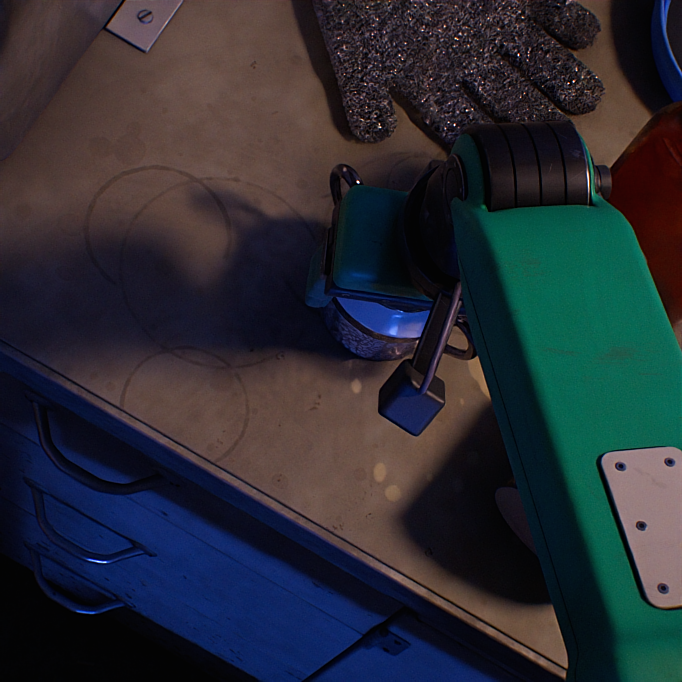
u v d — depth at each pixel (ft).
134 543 4.280
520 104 3.341
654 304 2.077
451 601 3.029
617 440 1.934
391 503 3.067
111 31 3.266
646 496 1.882
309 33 3.357
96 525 4.359
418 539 3.054
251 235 3.189
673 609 1.796
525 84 3.388
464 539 3.071
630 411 1.963
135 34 3.271
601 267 2.105
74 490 4.132
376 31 3.377
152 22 3.287
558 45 3.413
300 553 3.552
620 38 3.493
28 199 3.127
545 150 2.208
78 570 5.057
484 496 3.105
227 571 4.050
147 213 3.163
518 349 2.010
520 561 3.077
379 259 2.560
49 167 3.156
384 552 3.034
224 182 3.214
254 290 3.153
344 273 2.556
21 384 3.512
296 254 3.194
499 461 3.134
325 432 3.088
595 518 1.860
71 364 3.038
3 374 3.515
